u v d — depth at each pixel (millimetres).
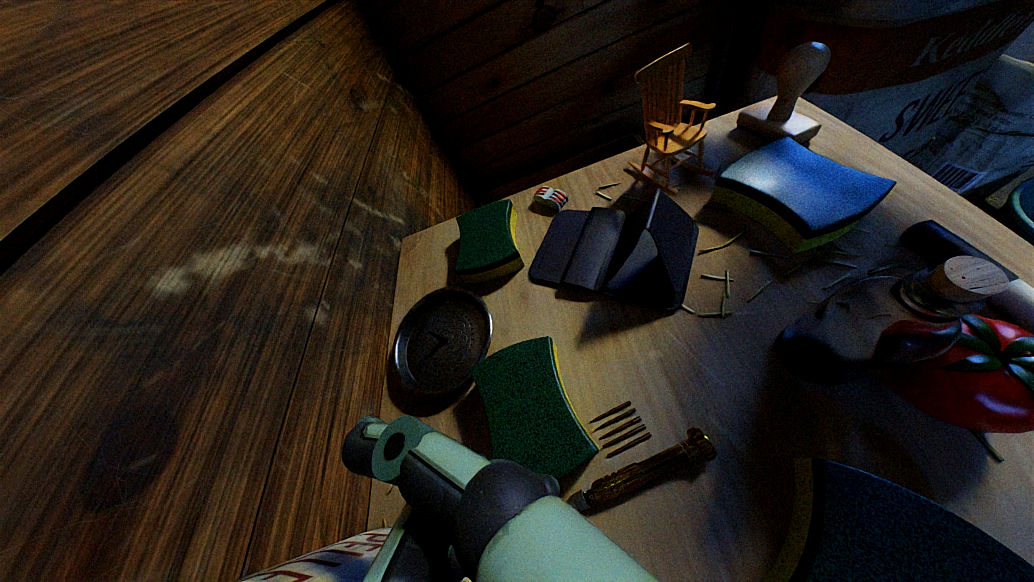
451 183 695
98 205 123
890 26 337
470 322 258
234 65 215
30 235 104
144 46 156
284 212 222
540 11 568
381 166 392
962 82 398
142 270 133
